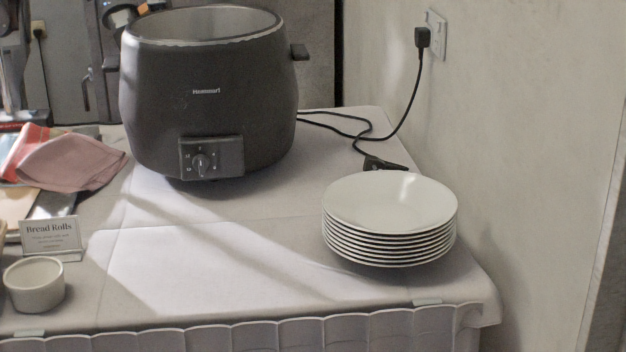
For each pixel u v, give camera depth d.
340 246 1.030
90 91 3.083
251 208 1.222
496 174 1.087
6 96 1.495
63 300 0.985
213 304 0.975
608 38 0.729
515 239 1.028
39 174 1.265
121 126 1.576
